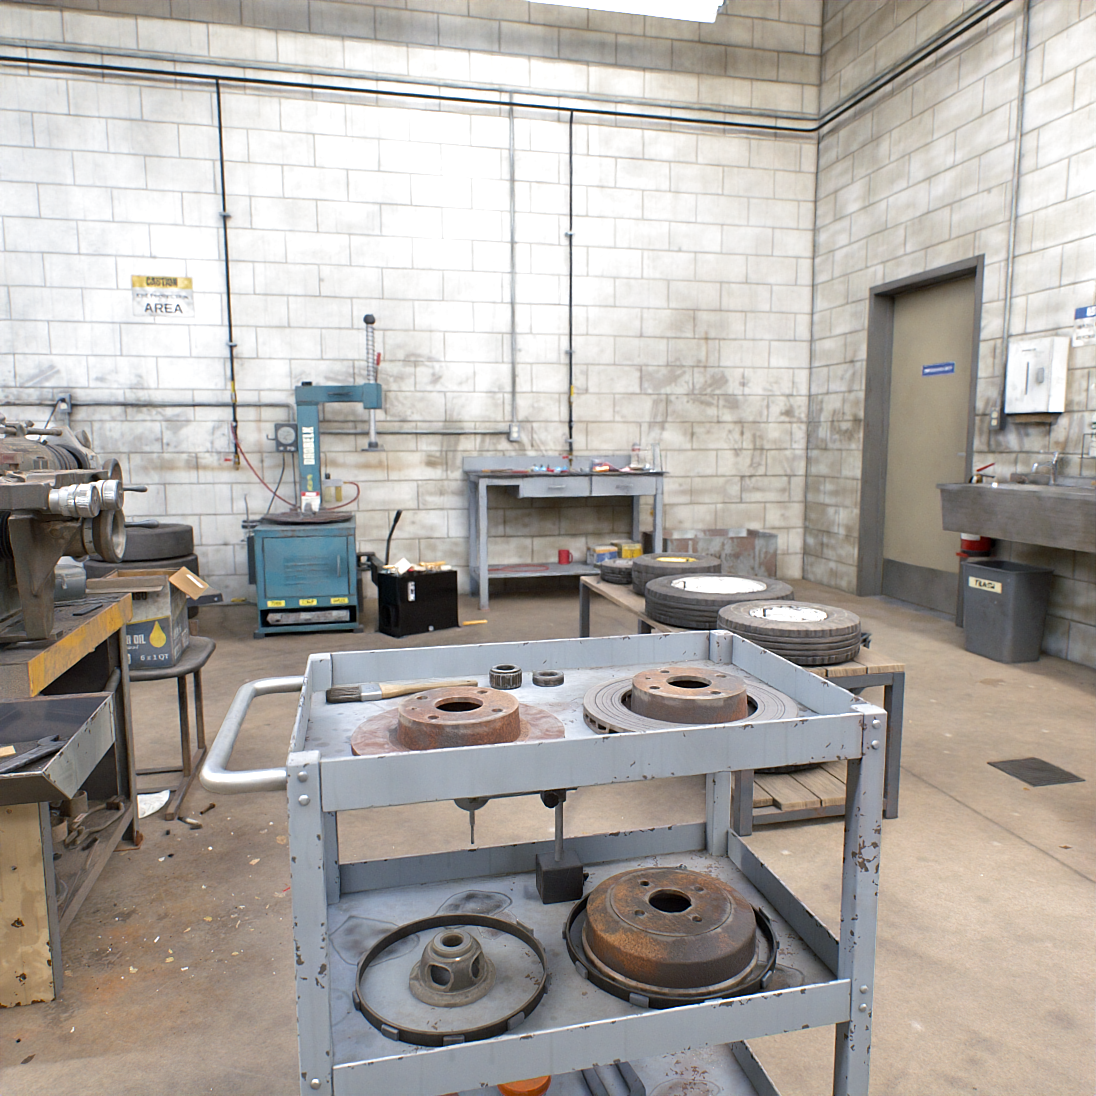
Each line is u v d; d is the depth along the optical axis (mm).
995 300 4476
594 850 1263
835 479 6019
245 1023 1559
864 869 905
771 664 1129
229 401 5393
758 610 2554
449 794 787
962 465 4968
